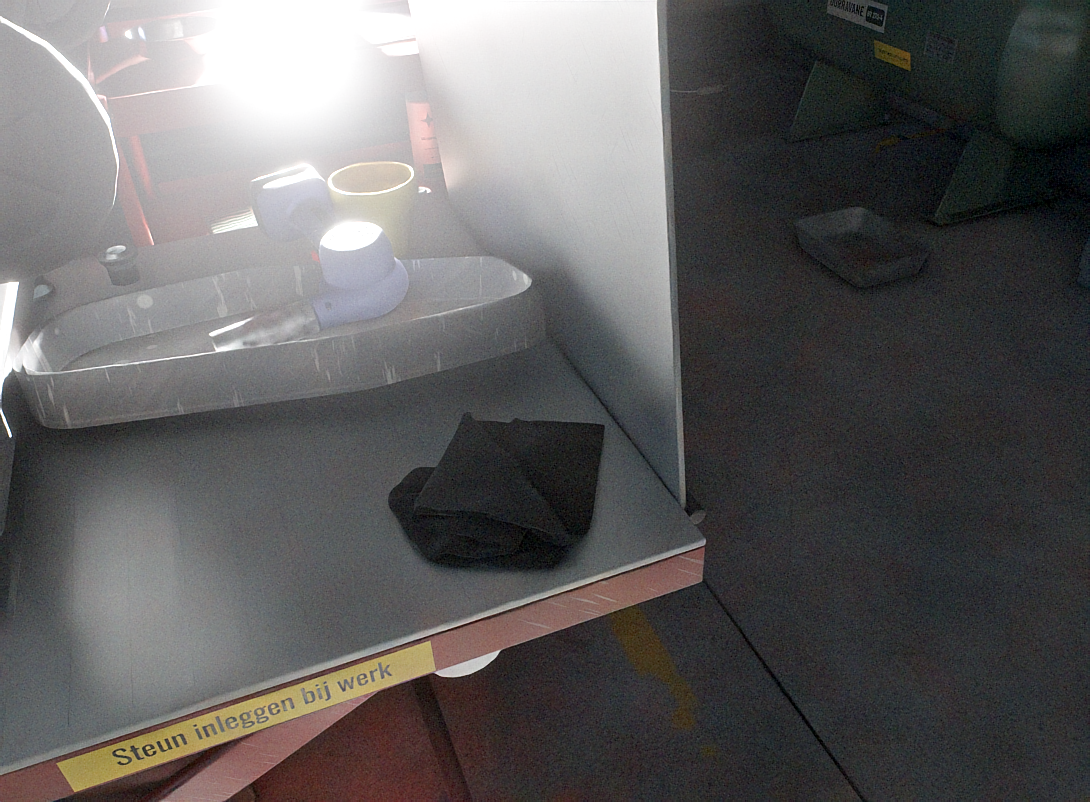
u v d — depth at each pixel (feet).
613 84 1.970
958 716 4.300
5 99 1.601
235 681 2.042
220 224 5.274
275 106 4.382
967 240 8.140
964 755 4.138
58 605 2.245
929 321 7.090
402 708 4.459
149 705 2.000
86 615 2.216
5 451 2.442
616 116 2.011
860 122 10.423
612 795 4.052
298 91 4.384
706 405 6.337
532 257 3.063
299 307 2.875
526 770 4.166
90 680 2.060
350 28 5.249
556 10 2.140
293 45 5.006
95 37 5.190
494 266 3.083
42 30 3.007
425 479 2.545
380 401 2.883
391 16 5.425
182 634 2.154
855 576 5.026
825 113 10.199
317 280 3.245
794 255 8.047
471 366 3.021
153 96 4.164
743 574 5.071
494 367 3.011
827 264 7.814
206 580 2.293
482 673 4.607
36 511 2.527
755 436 6.042
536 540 2.349
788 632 4.736
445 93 3.473
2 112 1.609
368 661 2.123
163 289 3.174
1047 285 7.454
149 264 3.705
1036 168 8.536
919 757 4.139
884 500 5.501
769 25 12.724
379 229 2.959
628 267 2.245
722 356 6.817
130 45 5.139
